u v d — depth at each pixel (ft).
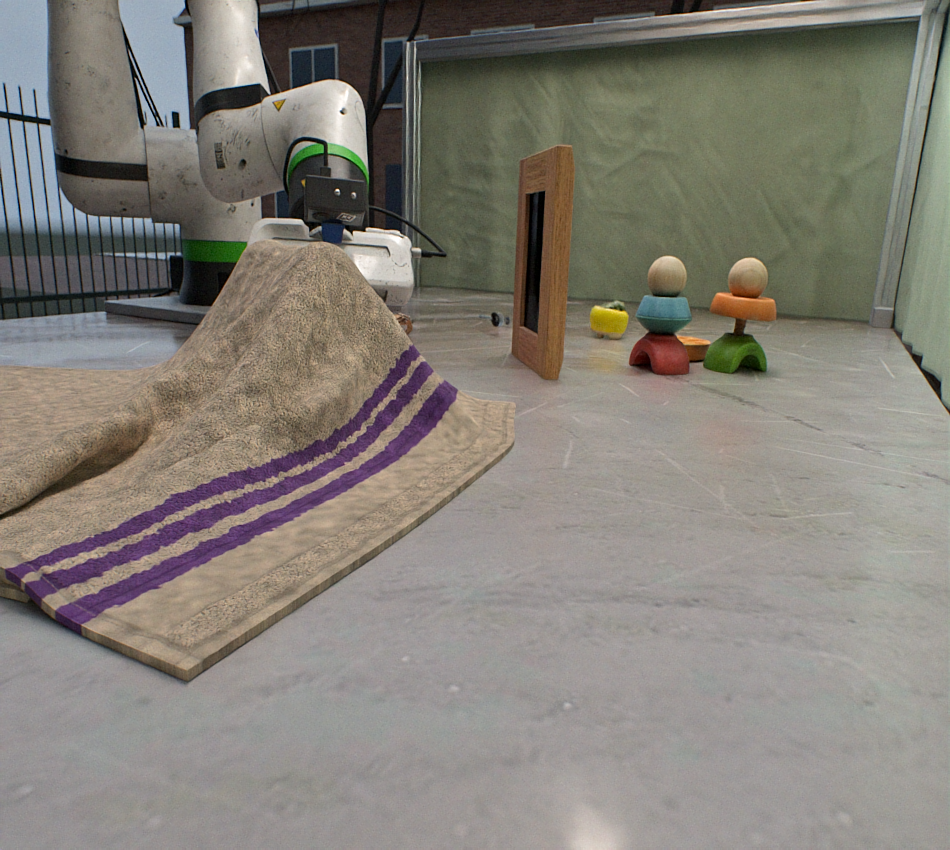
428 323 4.000
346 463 1.498
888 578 1.122
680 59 5.246
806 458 1.742
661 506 1.387
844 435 1.971
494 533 1.230
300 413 1.433
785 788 0.679
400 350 1.731
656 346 2.763
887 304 4.809
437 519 1.280
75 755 0.683
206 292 3.822
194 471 1.236
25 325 3.325
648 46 5.339
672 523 1.306
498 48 5.717
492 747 0.717
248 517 1.206
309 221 2.615
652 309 2.739
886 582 1.109
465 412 1.747
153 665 0.822
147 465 1.344
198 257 3.810
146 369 2.296
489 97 5.992
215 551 1.085
